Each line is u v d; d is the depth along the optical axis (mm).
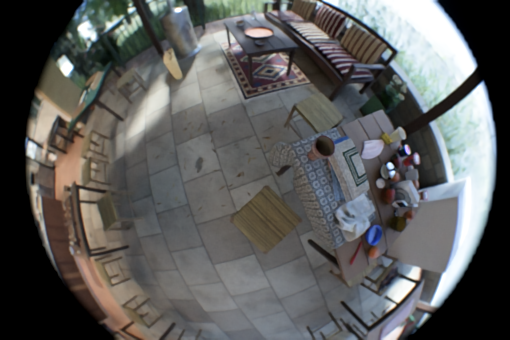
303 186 584
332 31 1231
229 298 849
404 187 453
